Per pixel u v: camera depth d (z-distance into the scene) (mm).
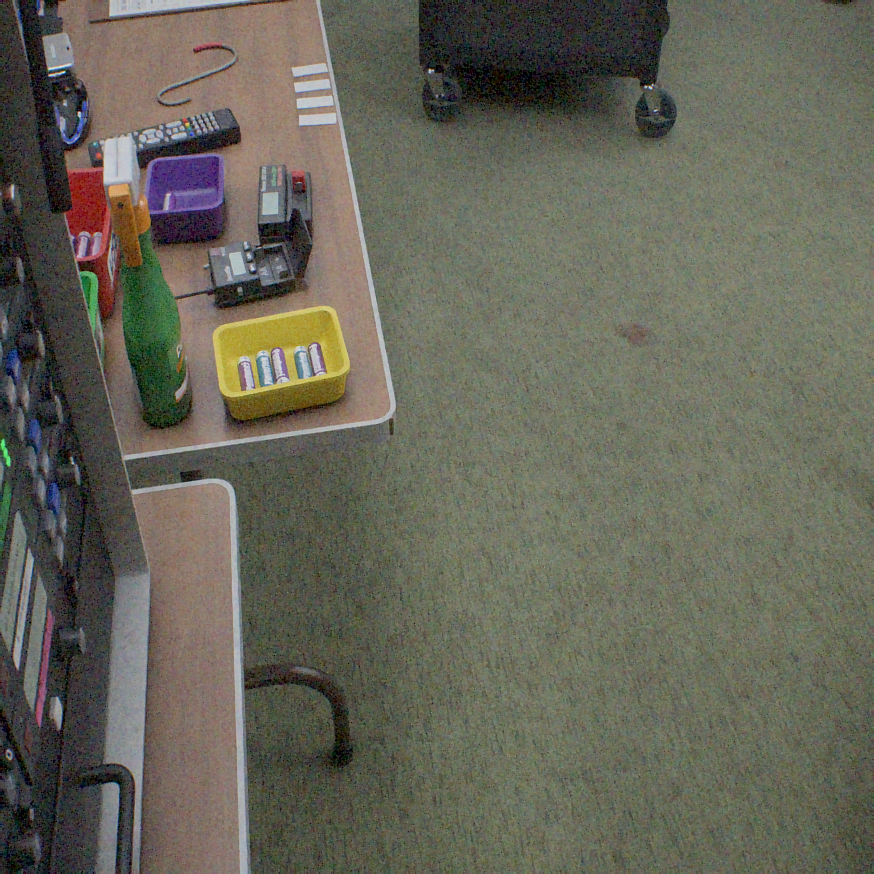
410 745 1581
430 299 2327
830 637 1708
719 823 1493
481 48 2716
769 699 1630
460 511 1900
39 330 611
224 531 860
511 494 1927
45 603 585
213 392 976
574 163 2713
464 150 2761
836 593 1768
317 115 1327
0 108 580
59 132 513
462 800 1520
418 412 2079
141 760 706
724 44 3173
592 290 2345
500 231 2505
